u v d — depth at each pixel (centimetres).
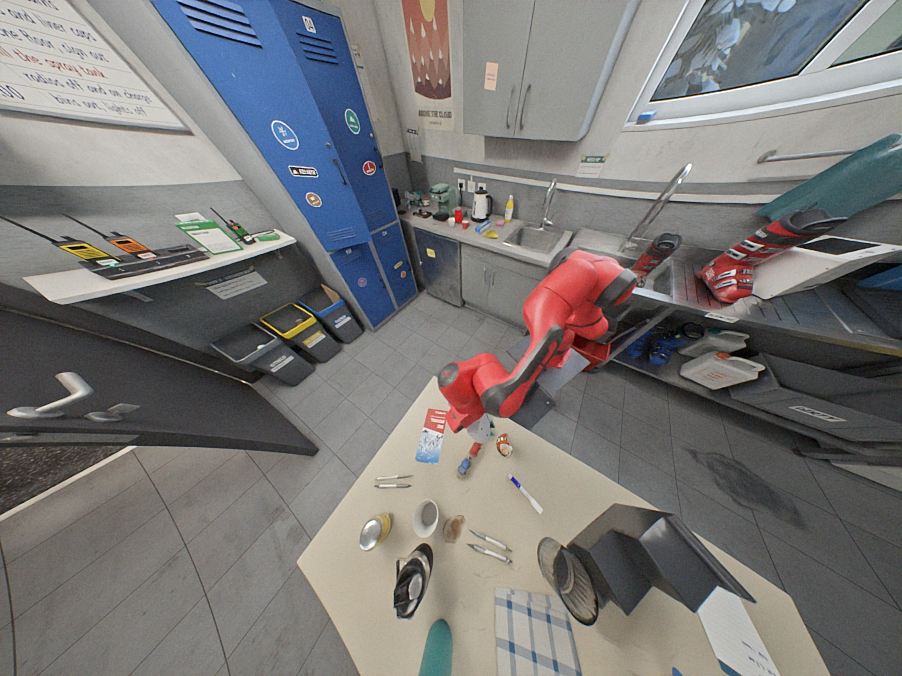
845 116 100.5
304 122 100.4
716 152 114.2
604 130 125.9
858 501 133.7
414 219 183.6
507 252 147.9
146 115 103.6
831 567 117.4
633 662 52.8
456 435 80.5
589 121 118.9
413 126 183.2
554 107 110.3
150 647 102.6
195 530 120.8
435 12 137.0
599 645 53.4
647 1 102.5
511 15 102.7
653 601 57.5
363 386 171.3
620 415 156.2
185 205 116.7
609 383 173.3
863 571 118.1
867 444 131.1
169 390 99.2
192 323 134.4
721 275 114.1
